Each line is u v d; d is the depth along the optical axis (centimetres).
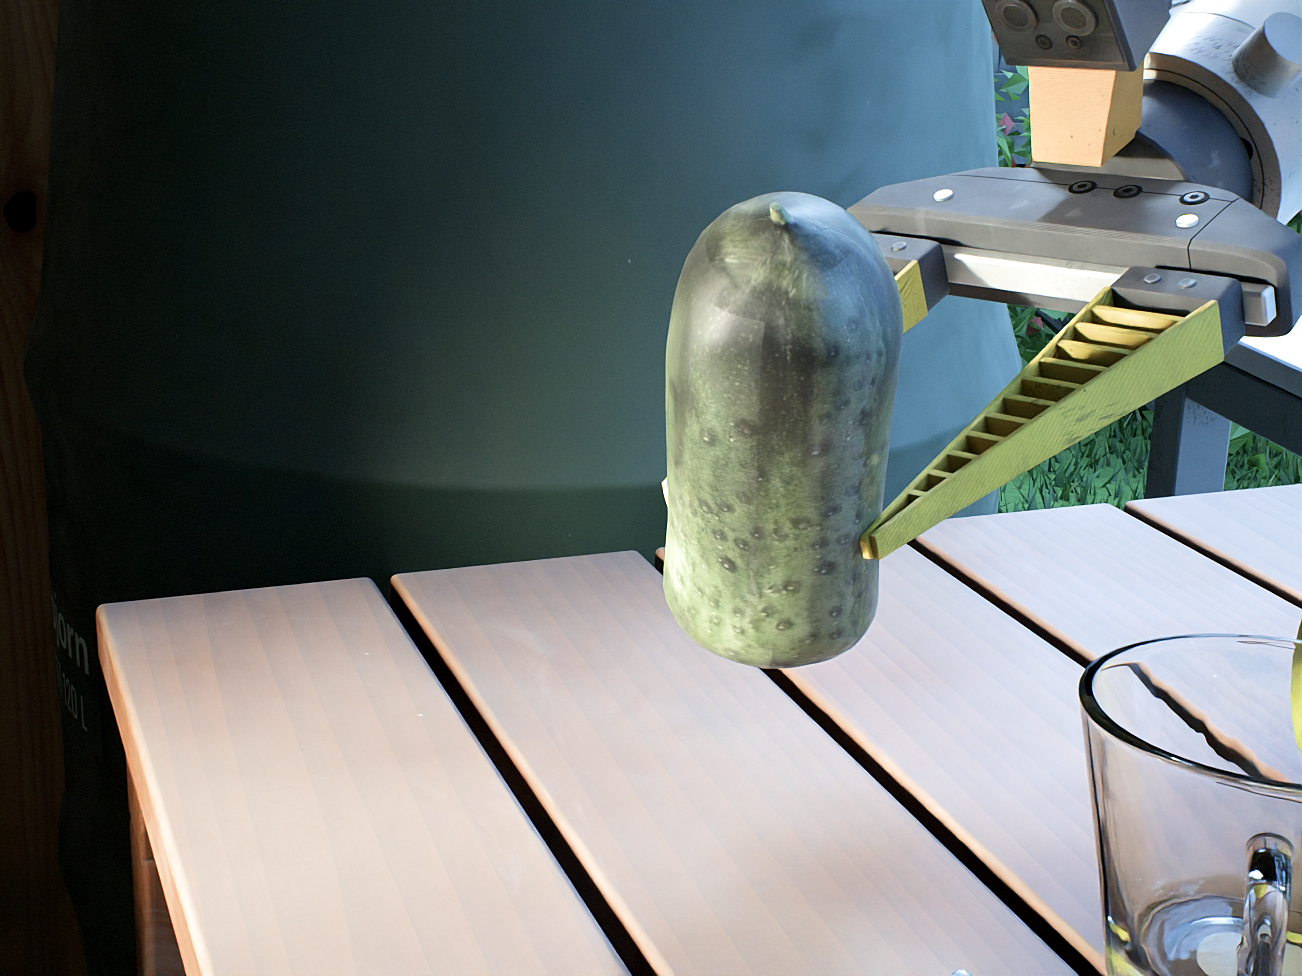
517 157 80.3
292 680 65.9
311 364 83.1
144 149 86.0
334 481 83.0
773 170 83.1
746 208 45.4
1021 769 60.8
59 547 97.5
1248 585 76.3
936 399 90.5
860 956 50.6
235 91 82.7
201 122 83.7
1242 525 82.9
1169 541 80.8
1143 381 52.7
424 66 79.9
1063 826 57.4
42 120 120.5
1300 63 58.6
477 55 79.7
